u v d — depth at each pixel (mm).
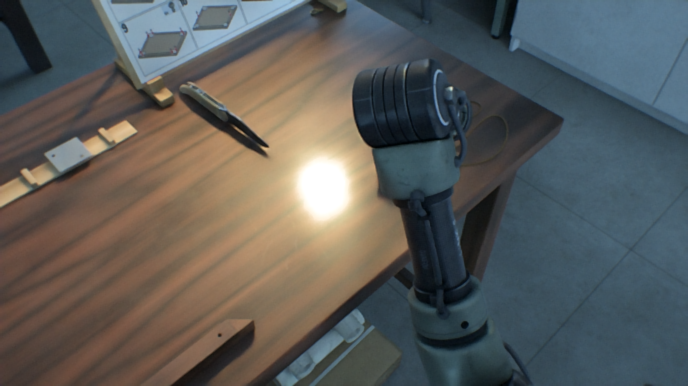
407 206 535
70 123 908
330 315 690
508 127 890
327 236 763
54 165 833
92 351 664
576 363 1504
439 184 516
